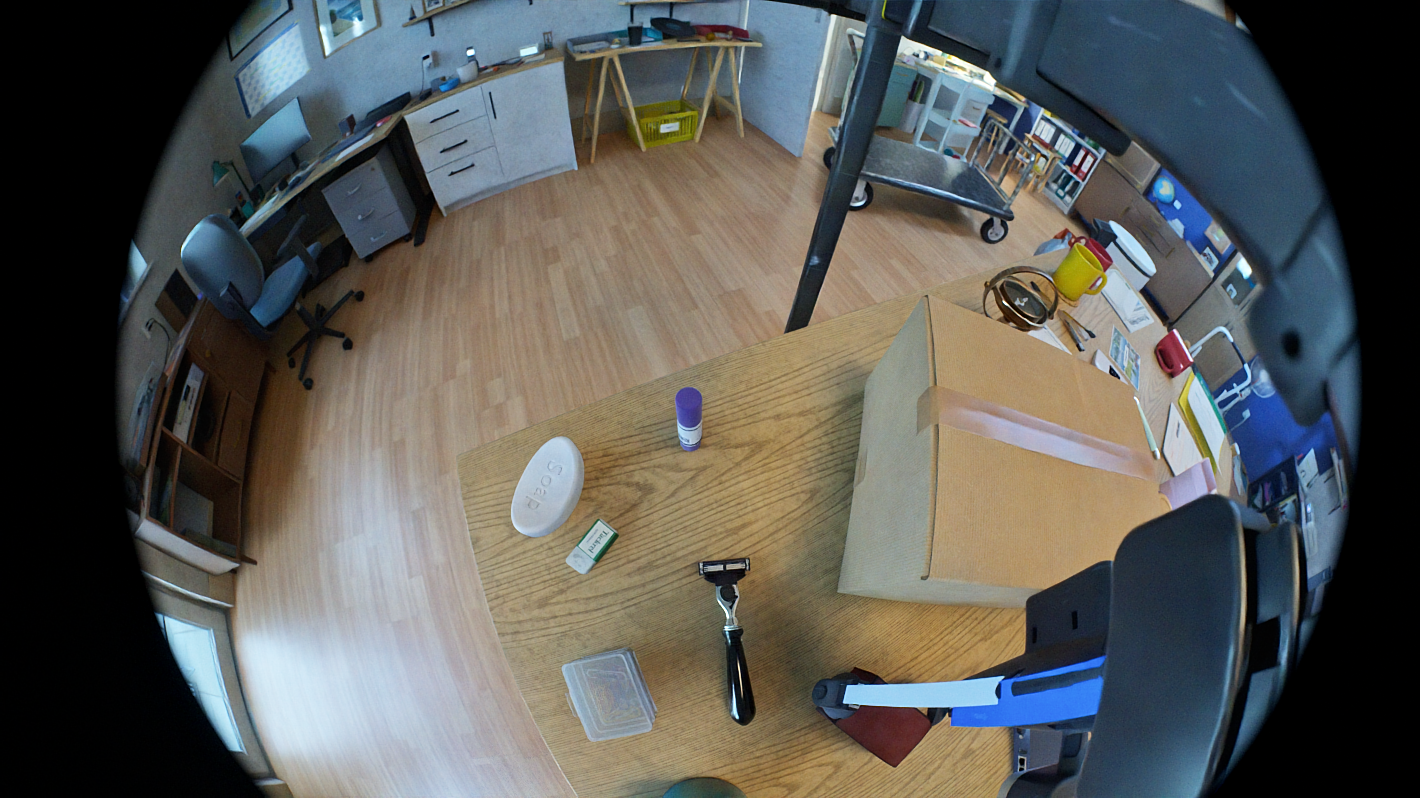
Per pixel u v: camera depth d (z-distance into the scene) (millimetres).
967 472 208
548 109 1524
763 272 1560
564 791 559
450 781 470
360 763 354
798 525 329
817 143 2382
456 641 740
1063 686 74
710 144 2201
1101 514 196
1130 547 50
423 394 1123
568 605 271
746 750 220
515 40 1370
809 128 2544
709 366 406
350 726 430
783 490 344
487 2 1052
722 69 2180
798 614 287
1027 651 109
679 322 1382
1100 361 475
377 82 1020
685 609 282
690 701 241
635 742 215
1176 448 408
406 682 618
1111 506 199
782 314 1447
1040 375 259
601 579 287
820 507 339
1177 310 1826
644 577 293
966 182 1793
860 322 460
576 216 1687
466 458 324
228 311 503
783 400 393
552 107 1526
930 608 292
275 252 1199
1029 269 361
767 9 1648
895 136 2754
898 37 287
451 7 875
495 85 1249
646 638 266
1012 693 93
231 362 644
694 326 1378
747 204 1826
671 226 1678
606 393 1207
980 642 272
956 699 116
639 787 190
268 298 740
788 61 1787
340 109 959
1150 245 1905
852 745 223
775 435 372
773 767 211
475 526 292
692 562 304
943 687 127
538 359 1248
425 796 395
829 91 2649
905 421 271
